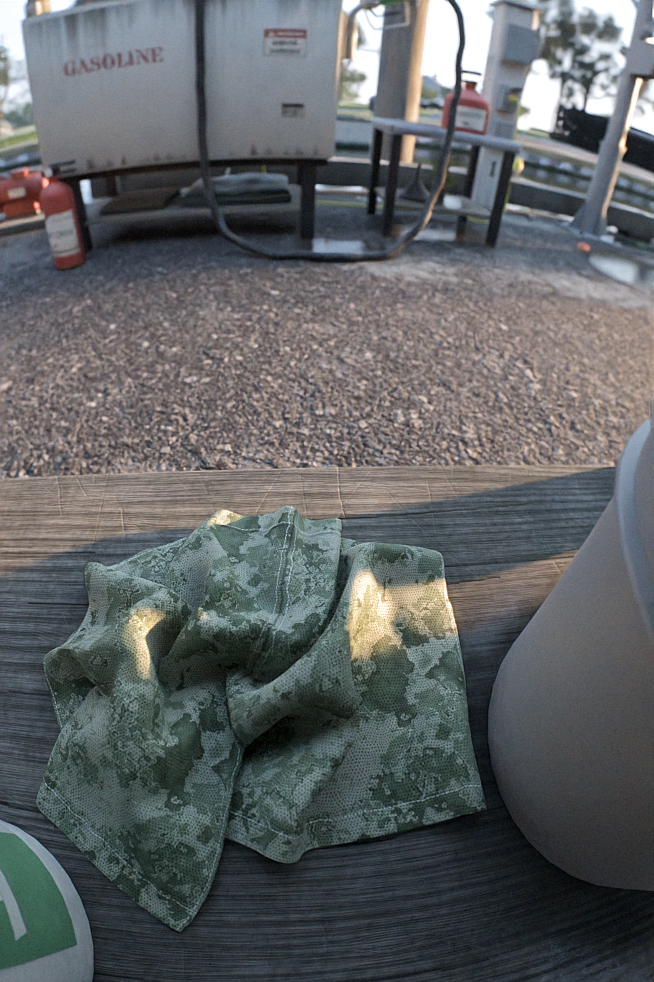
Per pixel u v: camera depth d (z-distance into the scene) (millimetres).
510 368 963
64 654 248
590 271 1594
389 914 183
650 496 128
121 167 1200
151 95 1040
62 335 990
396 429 788
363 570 278
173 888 179
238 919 178
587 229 2071
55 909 142
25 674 257
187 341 965
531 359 1002
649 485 131
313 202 1403
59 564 318
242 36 940
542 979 152
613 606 140
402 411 824
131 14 834
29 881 140
